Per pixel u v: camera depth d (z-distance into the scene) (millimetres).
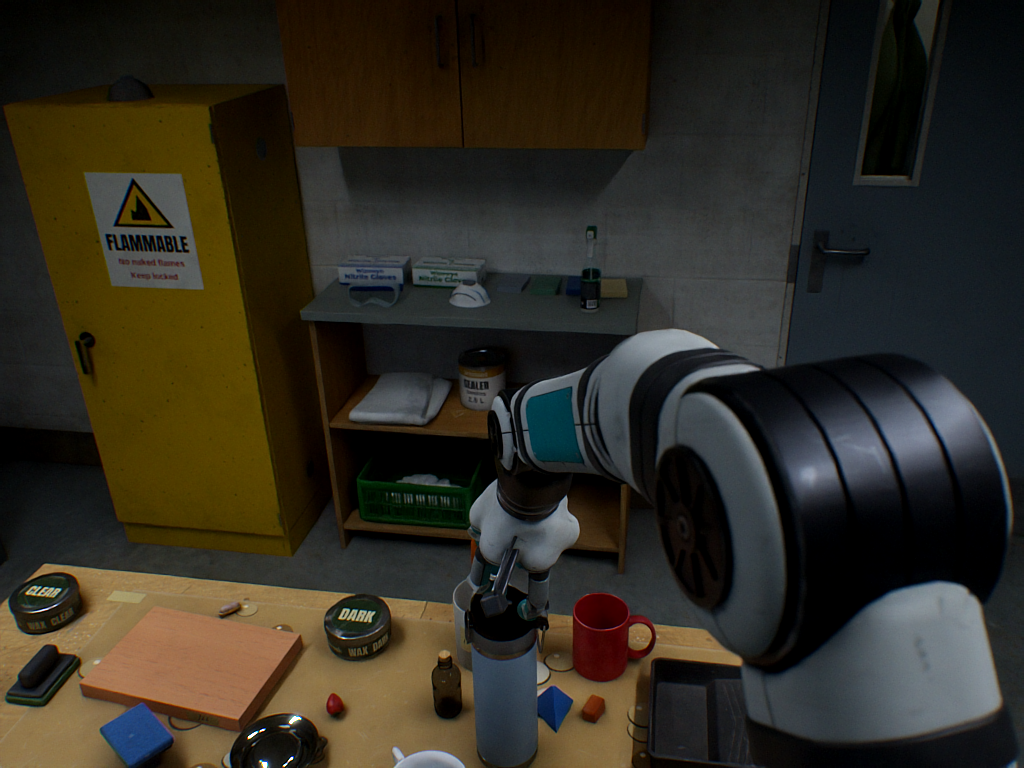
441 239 2814
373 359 3058
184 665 1239
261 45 2636
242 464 2756
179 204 2389
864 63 2373
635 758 1105
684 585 308
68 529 3103
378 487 2856
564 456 537
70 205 2449
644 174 2609
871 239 2578
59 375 3331
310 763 1107
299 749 1104
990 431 2781
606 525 2887
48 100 2423
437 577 2812
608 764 1098
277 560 2912
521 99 2282
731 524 271
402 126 2369
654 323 2815
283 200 2709
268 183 2602
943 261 2571
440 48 2260
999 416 2753
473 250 2812
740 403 278
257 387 2615
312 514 3079
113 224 2452
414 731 1152
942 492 265
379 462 3075
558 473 638
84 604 1402
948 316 2640
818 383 285
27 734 1162
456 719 1169
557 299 2584
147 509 2912
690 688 1209
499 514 775
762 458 267
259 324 2595
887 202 2524
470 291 2542
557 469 598
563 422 522
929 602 262
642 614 2630
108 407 2748
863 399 278
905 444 268
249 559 2921
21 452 3541
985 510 268
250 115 2469
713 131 2520
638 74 2205
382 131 2385
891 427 271
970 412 278
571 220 2711
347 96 2358
